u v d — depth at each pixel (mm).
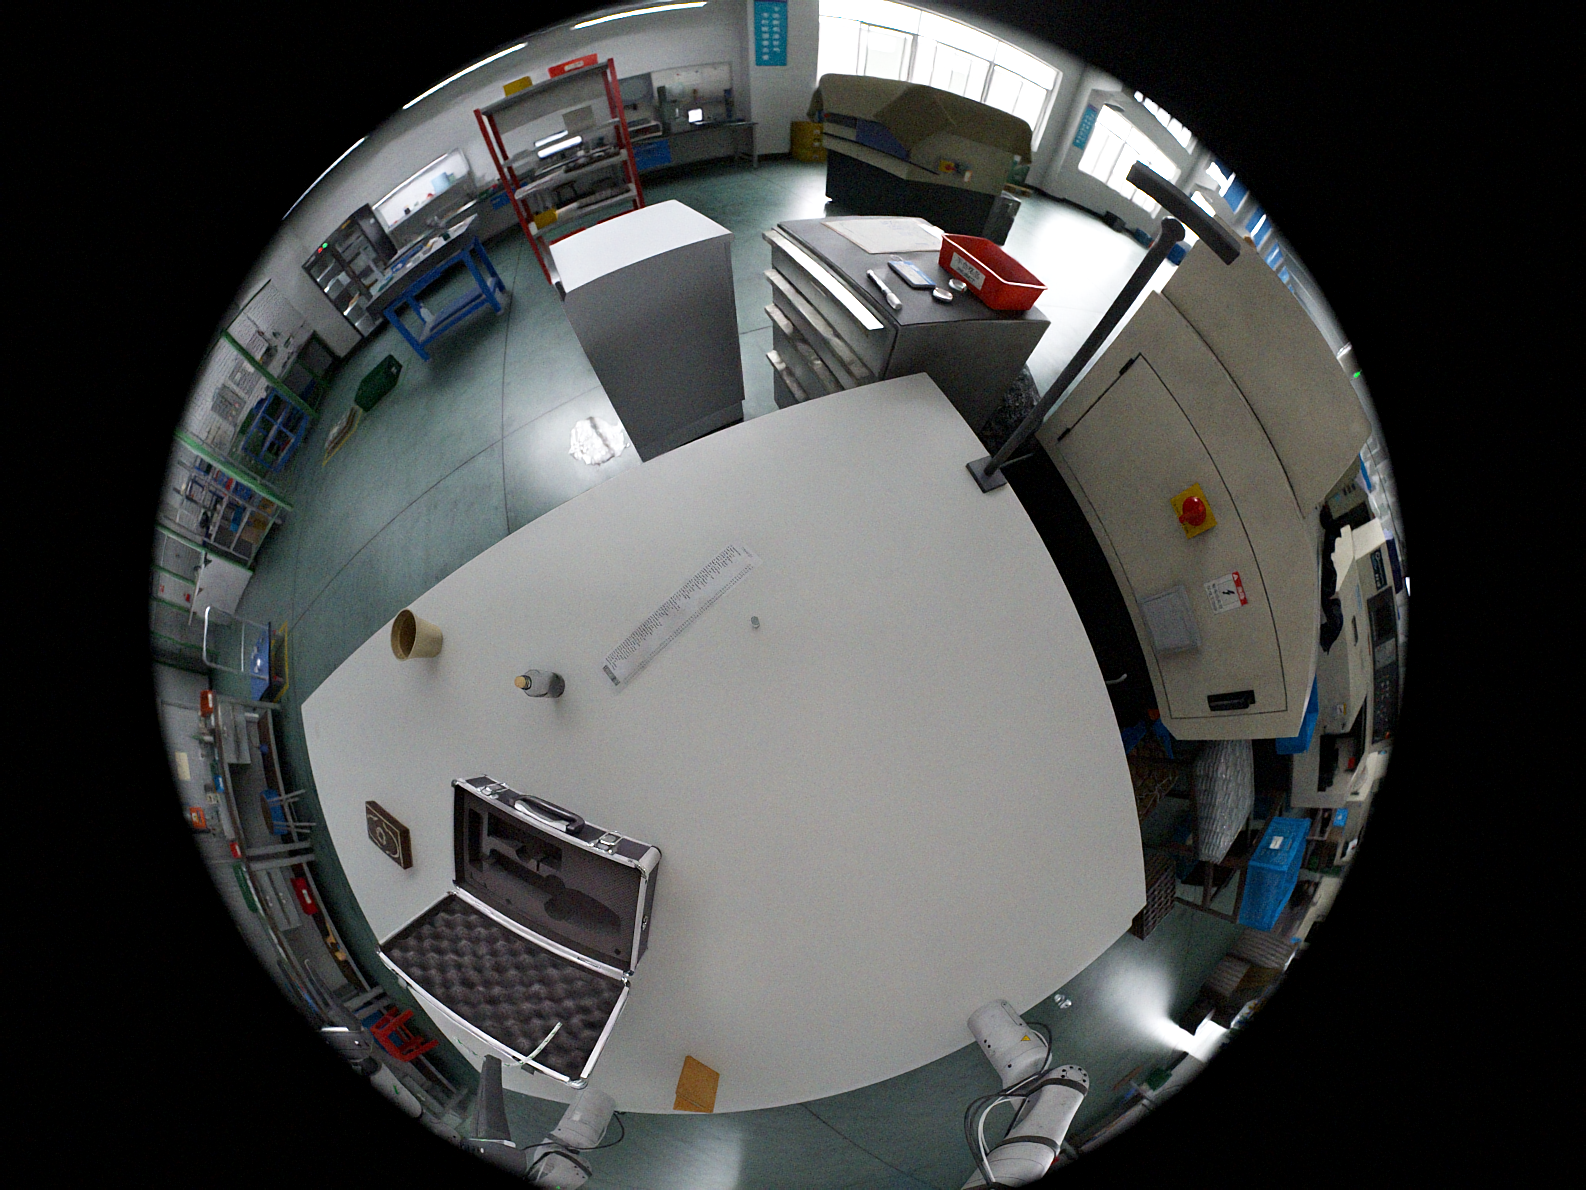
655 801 501
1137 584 666
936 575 572
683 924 455
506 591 568
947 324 583
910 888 468
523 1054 155
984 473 601
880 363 668
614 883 414
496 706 526
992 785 502
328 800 445
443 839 463
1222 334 214
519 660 543
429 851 453
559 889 433
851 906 464
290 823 764
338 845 416
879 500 599
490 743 512
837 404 642
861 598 564
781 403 1385
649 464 615
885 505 597
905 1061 360
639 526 590
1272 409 185
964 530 589
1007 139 833
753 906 465
